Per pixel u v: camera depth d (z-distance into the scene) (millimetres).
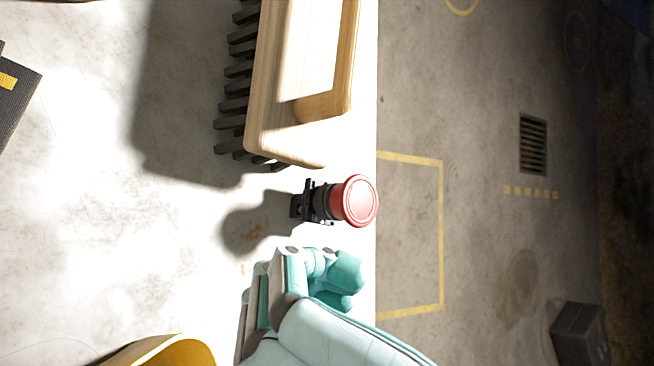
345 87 310
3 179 283
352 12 317
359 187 367
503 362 2318
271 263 217
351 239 464
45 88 298
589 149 3098
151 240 335
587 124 3089
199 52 364
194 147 358
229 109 366
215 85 372
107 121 319
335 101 313
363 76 483
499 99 2399
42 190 295
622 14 3502
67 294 301
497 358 2285
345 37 316
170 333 342
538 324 2565
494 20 2383
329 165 448
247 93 382
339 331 171
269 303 192
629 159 3486
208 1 371
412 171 1927
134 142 330
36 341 291
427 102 2009
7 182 284
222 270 370
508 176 2434
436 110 2050
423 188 1971
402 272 1861
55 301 297
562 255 2793
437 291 2006
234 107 361
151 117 338
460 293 2115
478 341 2189
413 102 1947
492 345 2264
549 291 2667
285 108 337
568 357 2621
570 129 2927
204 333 359
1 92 277
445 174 2078
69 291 302
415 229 1926
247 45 365
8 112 279
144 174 333
